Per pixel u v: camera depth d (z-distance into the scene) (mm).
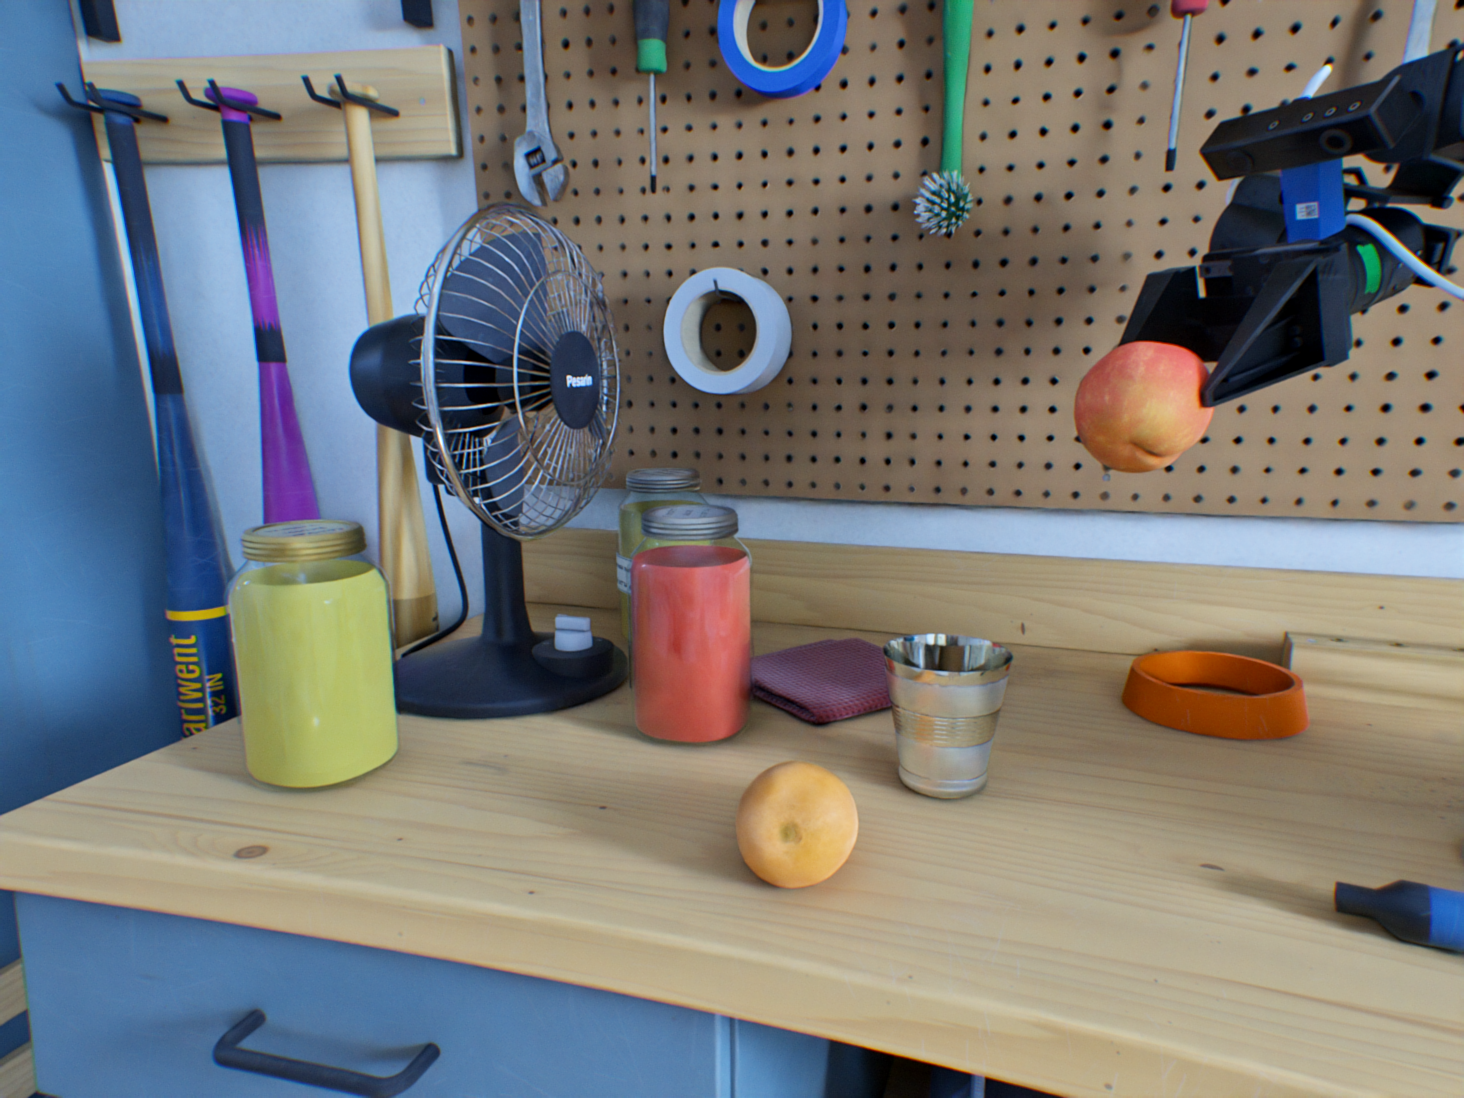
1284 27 847
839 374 1013
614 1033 570
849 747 765
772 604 1095
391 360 835
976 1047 483
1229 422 914
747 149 997
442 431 743
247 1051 614
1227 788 702
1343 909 542
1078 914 549
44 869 656
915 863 598
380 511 1153
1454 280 846
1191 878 588
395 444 1138
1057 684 905
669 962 529
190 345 1293
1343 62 840
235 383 1285
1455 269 849
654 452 1128
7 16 1158
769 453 1054
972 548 1037
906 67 937
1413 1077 444
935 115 937
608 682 879
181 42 1204
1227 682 888
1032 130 915
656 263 1050
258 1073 606
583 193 1059
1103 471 954
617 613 1145
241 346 1270
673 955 527
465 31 1063
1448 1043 465
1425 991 498
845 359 1008
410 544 1158
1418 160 694
